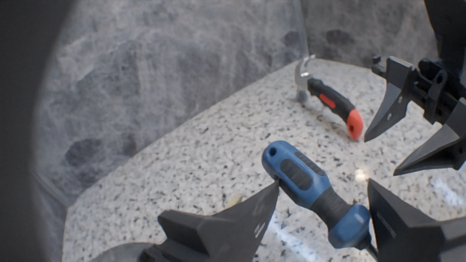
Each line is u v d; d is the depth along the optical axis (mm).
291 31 686
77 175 431
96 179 479
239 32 557
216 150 429
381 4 316
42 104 294
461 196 87
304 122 409
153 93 492
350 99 420
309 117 418
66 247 284
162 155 484
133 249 196
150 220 315
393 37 357
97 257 188
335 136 339
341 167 277
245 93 635
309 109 444
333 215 83
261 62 670
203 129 524
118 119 459
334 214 83
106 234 305
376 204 66
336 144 322
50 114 320
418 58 304
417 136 236
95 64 356
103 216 353
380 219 59
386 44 402
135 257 188
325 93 343
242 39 577
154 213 327
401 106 97
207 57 539
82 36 299
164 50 453
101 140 449
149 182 409
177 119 576
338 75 553
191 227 57
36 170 315
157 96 503
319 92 358
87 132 413
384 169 232
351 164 273
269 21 601
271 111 490
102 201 400
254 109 526
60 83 312
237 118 515
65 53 288
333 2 481
